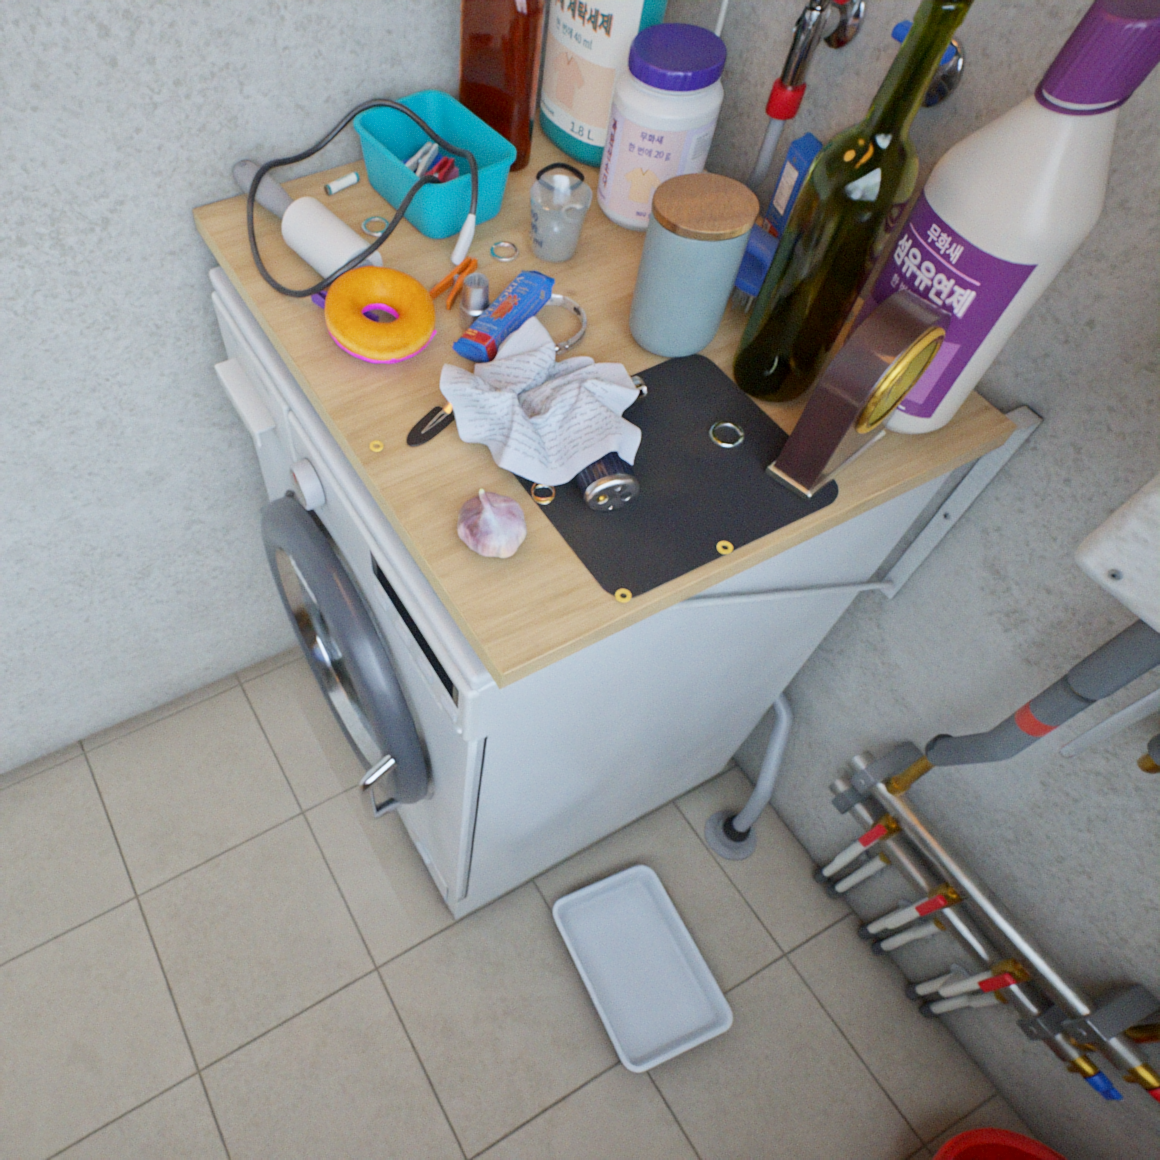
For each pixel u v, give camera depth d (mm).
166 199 906
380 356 784
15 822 1500
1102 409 769
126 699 1556
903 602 1060
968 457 770
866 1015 1359
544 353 753
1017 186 598
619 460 695
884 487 734
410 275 872
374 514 777
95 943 1397
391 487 728
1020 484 862
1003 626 948
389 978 1374
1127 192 699
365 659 936
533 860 1347
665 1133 1271
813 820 1435
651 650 842
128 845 1480
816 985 1380
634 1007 1355
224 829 1496
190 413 1130
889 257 707
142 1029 1333
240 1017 1343
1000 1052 1266
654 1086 1302
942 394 716
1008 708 988
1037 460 837
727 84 978
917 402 729
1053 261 617
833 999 1370
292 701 1627
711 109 817
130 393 1064
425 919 1421
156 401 1091
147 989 1362
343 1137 1262
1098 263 730
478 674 692
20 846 1478
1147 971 986
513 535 664
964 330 666
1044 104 578
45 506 1134
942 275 657
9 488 1086
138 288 965
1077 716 916
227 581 1434
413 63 925
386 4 868
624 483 684
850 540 878
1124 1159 1159
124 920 1416
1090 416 779
